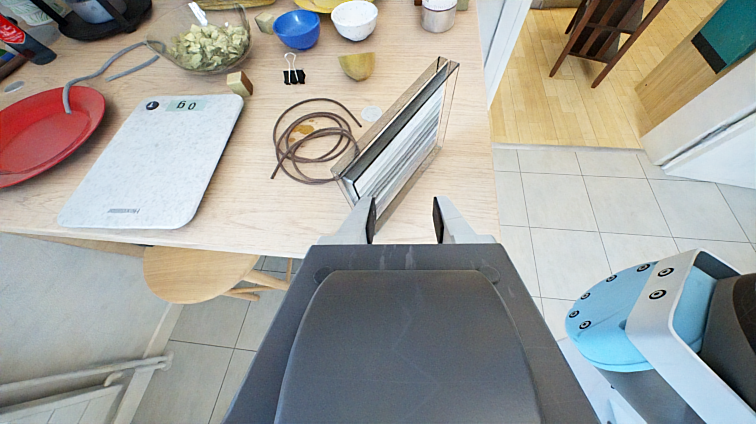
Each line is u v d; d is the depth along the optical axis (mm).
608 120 1262
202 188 274
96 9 453
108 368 690
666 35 1556
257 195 286
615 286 169
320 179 281
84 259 662
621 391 141
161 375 847
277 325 55
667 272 140
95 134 348
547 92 1379
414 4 459
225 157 315
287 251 253
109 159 300
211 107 334
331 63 394
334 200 277
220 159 314
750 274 116
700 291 119
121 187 279
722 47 929
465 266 69
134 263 782
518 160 1178
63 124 354
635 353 124
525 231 1014
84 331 672
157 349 860
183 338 898
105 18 466
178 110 335
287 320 56
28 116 356
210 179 300
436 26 406
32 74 426
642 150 1162
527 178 1130
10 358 549
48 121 359
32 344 580
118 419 756
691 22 1604
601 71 1307
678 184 1074
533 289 910
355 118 329
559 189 1095
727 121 869
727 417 100
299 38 380
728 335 103
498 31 673
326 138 321
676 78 1131
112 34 475
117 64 426
